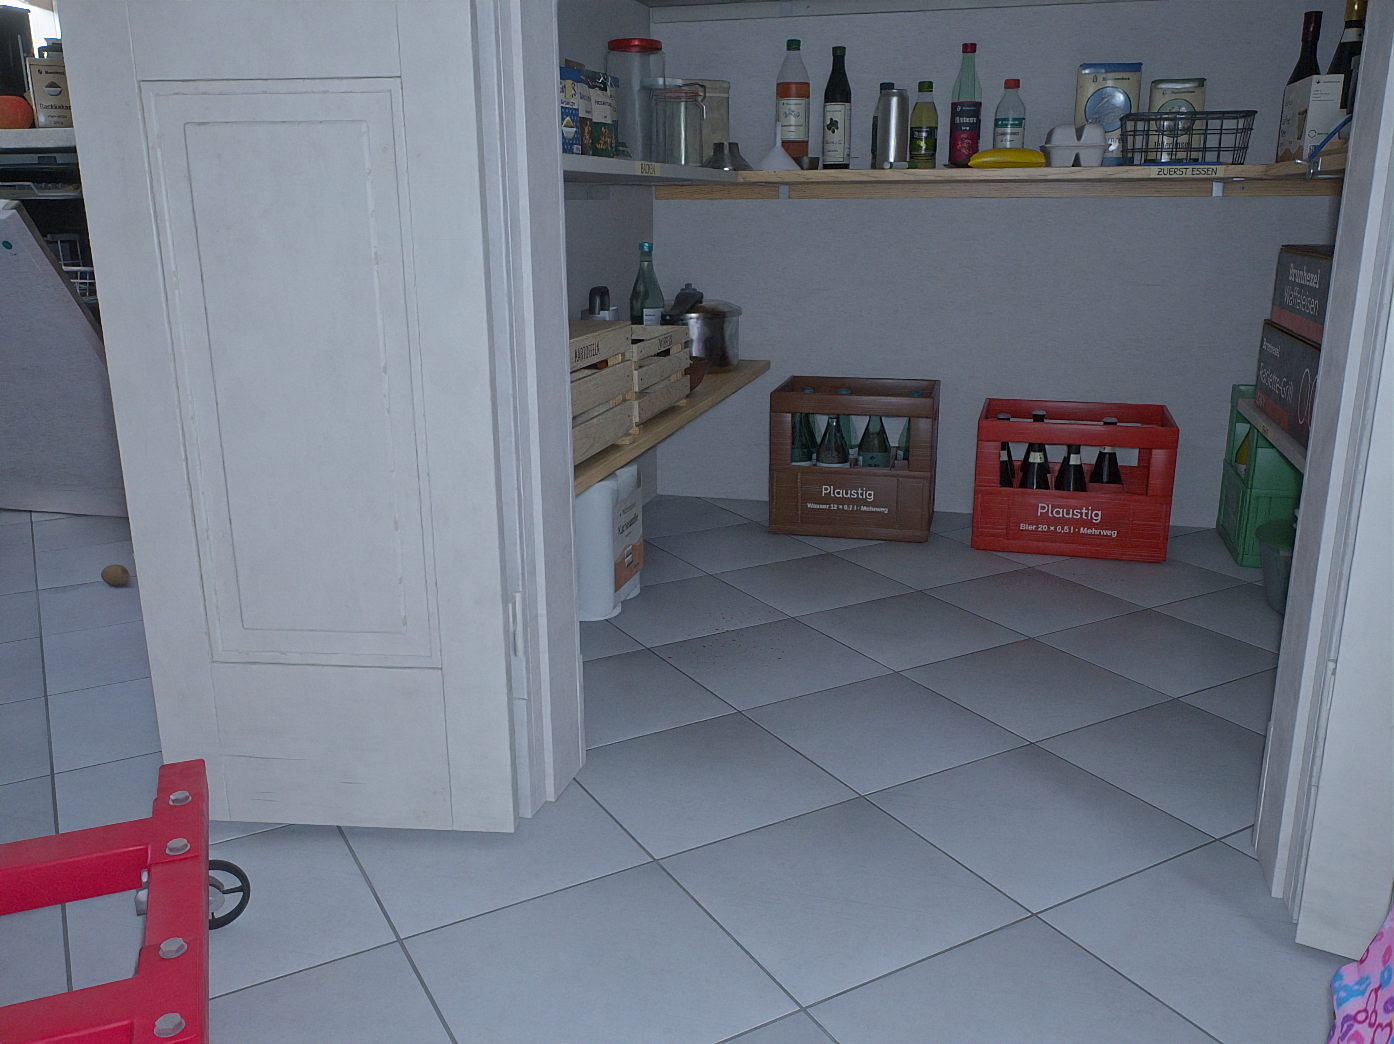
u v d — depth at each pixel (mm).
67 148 2588
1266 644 2004
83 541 2657
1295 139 2019
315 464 1290
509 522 1352
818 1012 1099
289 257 1231
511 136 1265
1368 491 1048
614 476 2107
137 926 1237
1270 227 2526
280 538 1318
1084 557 2492
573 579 1504
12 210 2213
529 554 1388
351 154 1197
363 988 1137
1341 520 1147
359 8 1155
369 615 1333
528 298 1320
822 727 1696
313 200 1213
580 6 2332
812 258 2797
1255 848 1363
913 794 1503
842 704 1774
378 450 1280
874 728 1692
